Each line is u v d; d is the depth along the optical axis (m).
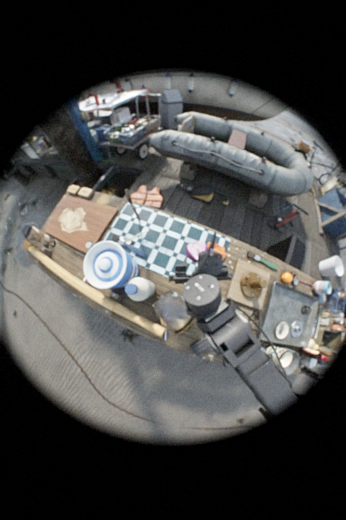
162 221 0.653
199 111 2.563
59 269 0.496
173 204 1.611
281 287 0.562
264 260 0.593
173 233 0.636
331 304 1.207
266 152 1.397
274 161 1.433
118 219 0.657
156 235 0.633
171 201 1.624
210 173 1.778
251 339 0.167
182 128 1.210
